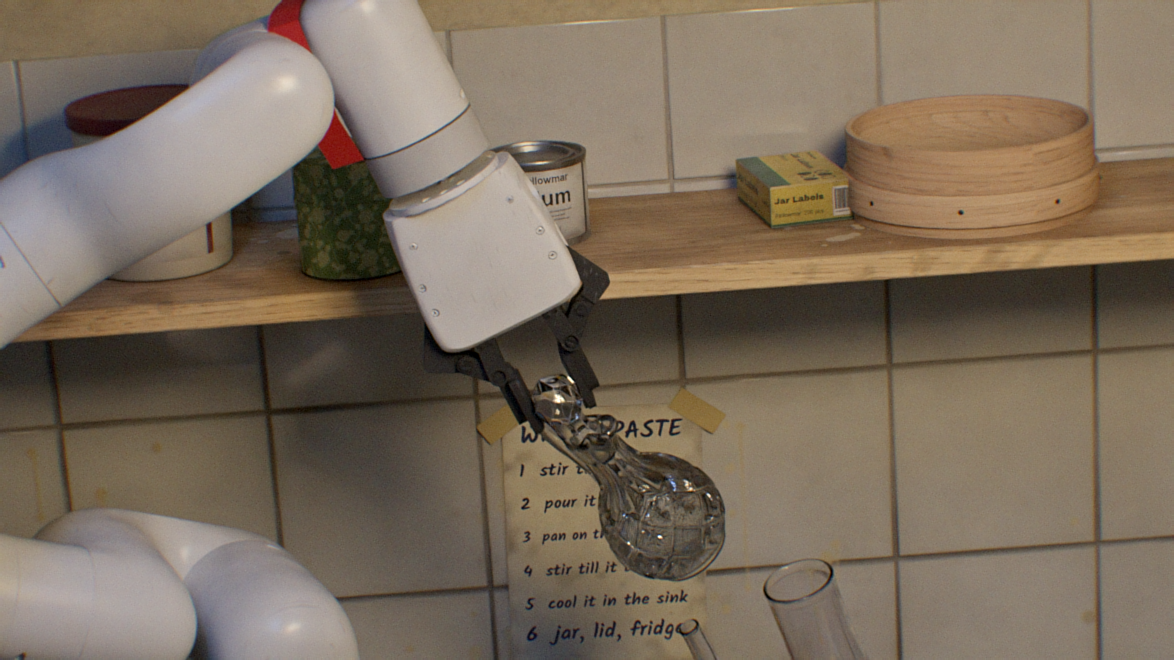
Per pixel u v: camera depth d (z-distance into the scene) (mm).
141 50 2161
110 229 1811
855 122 2129
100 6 2150
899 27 2181
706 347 2244
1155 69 2198
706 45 2178
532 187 1931
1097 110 2205
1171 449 2283
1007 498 2289
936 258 2023
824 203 2094
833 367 2253
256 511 2265
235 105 1787
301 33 1858
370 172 1904
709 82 2186
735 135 2198
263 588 1986
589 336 2237
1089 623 2321
